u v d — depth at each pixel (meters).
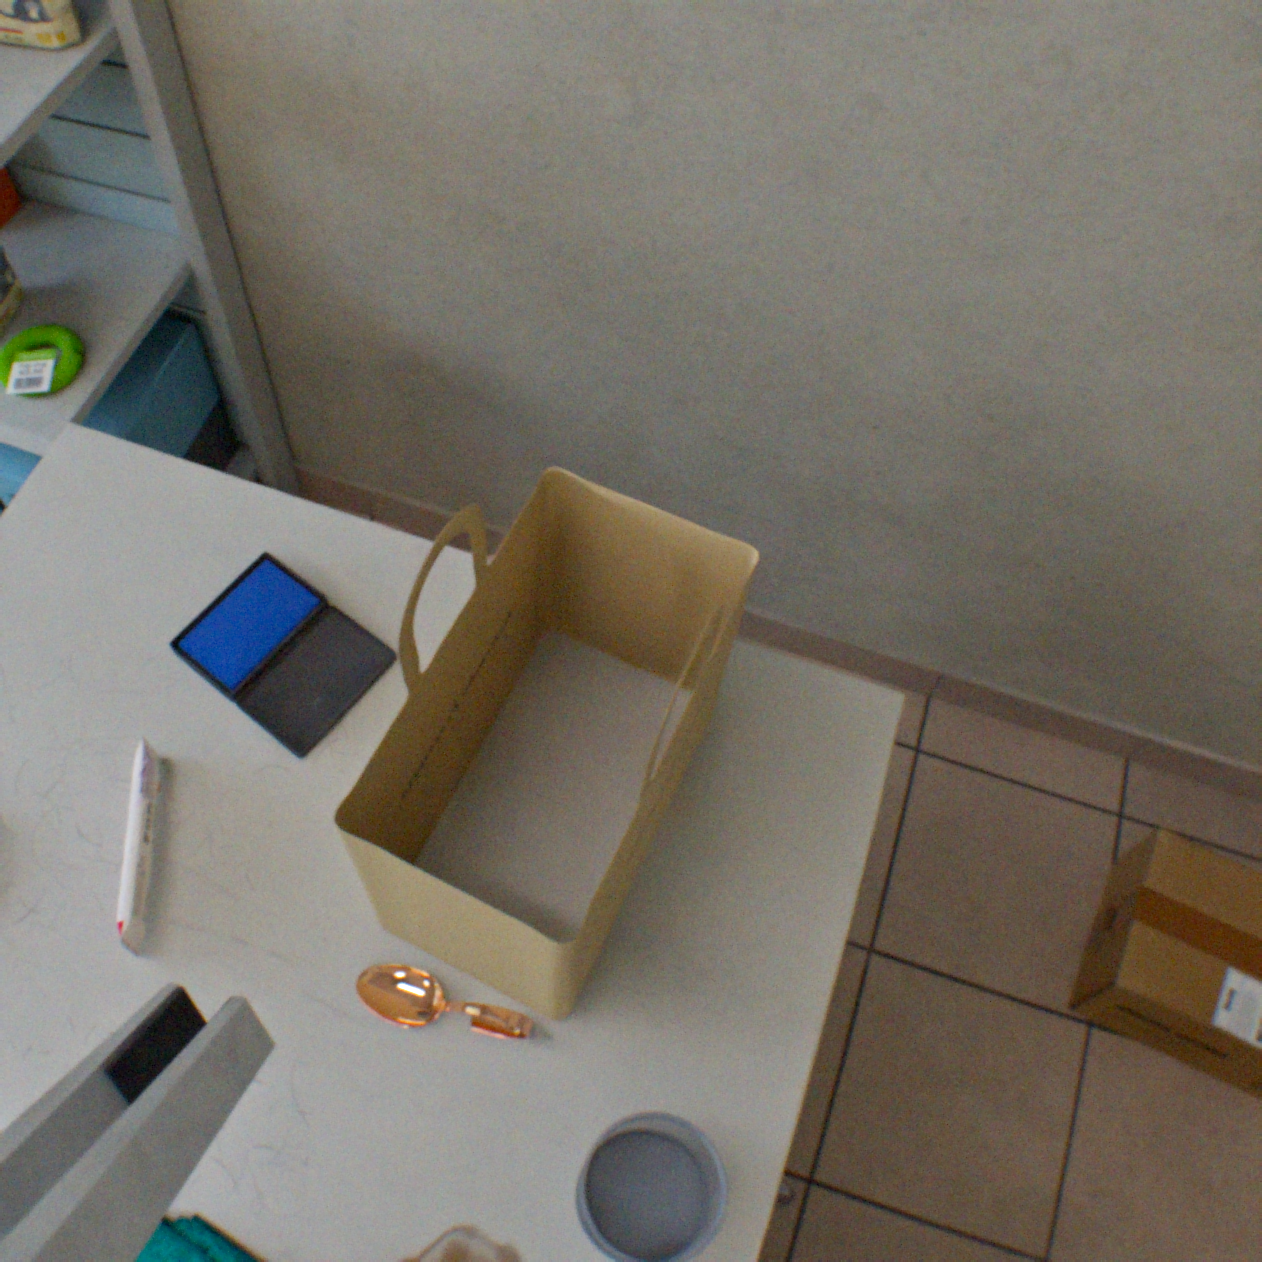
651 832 0.801
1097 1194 1.305
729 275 1.216
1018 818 1.582
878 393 1.265
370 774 0.657
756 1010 0.758
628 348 1.367
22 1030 0.767
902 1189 1.328
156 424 1.583
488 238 1.312
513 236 1.294
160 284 1.443
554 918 0.800
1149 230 0.973
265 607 0.931
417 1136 0.724
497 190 1.248
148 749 0.844
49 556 0.984
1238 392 1.064
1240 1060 1.293
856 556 1.510
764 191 1.113
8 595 0.964
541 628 0.918
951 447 1.285
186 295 1.591
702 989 0.768
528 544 0.777
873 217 1.086
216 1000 0.776
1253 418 1.080
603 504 0.755
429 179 1.274
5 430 1.329
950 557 1.436
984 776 1.619
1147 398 1.118
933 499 1.364
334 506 1.926
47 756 0.881
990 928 1.500
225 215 1.457
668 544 0.753
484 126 1.184
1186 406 1.104
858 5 0.924
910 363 1.212
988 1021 1.433
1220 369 1.053
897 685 1.699
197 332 1.624
